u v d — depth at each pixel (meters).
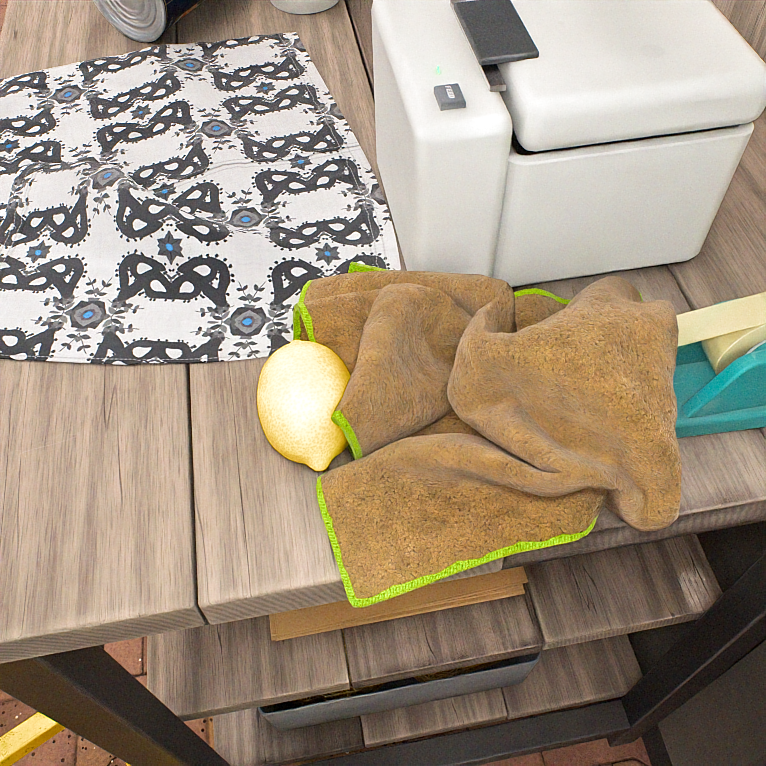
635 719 1.011
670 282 0.488
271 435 0.386
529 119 0.381
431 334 0.429
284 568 0.379
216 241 0.484
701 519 0.403
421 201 0.409
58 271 0.500
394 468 0.379
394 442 0.386
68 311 0.480
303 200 0.538
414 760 1.013
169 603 0.369
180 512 0.398
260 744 1.005
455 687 0.982
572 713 1.044
